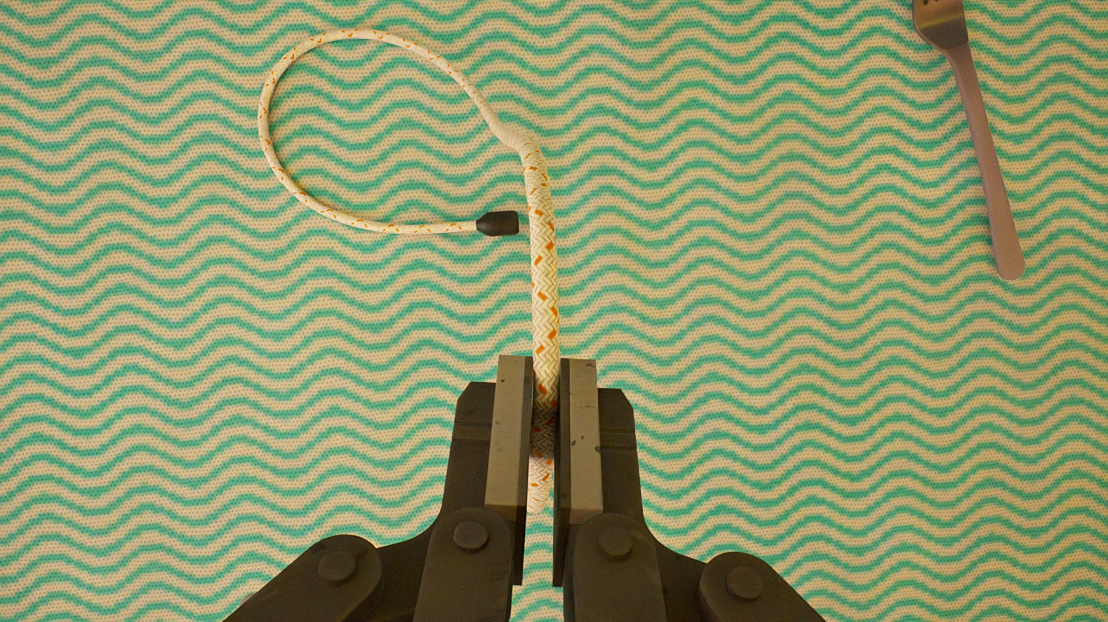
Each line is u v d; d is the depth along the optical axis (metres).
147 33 0.402
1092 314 0.442
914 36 0.427
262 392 0.416
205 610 0.421
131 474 0.414
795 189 0.427
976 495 0.444
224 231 0.410
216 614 0.421
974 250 0.436
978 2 0.428
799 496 0.438
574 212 0.421
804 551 0.440
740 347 0.431
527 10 0.413
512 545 0.122
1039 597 0.450
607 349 0.426
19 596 0.414
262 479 0.419
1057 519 0.448
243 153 0.408
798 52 0.423
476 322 0.421
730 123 0.423
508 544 0.116
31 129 0.401
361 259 0.415
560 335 0.424
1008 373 0.441
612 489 0.132
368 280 0.416
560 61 0.416
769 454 0.435
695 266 0.427
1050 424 0.444
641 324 0.426
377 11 0.408
